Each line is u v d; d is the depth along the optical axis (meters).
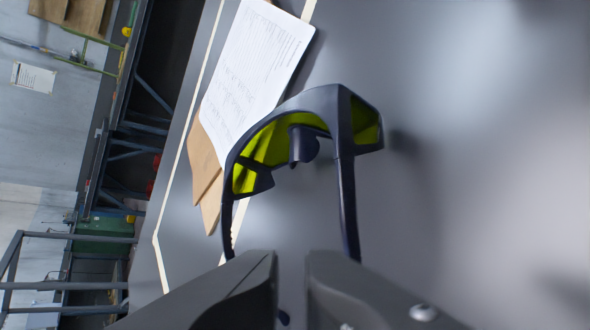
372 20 0.247
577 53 0.133
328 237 0.241
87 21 2.810
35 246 6.028
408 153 0.195
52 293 5.127
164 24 3.120
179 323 0.059
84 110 3.041
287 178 0.305
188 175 0.592
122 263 6.194
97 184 2.767
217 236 0.420
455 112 0.175
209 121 0.496
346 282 0.076
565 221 0.126
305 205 0.272
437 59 0.191
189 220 0.534
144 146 2.848
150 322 0.059
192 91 0.696
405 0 0.222
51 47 2.766
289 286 0.269
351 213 0.158
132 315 0.061
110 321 4.687
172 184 0.682
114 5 2.880
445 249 0.164
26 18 2.624
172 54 3.243
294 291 0.262
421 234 0.177
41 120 2.905
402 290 0.071
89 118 3.082
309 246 0.257
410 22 0.214
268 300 0.079
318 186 0.263
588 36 0.131
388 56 0.225
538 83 0.143
